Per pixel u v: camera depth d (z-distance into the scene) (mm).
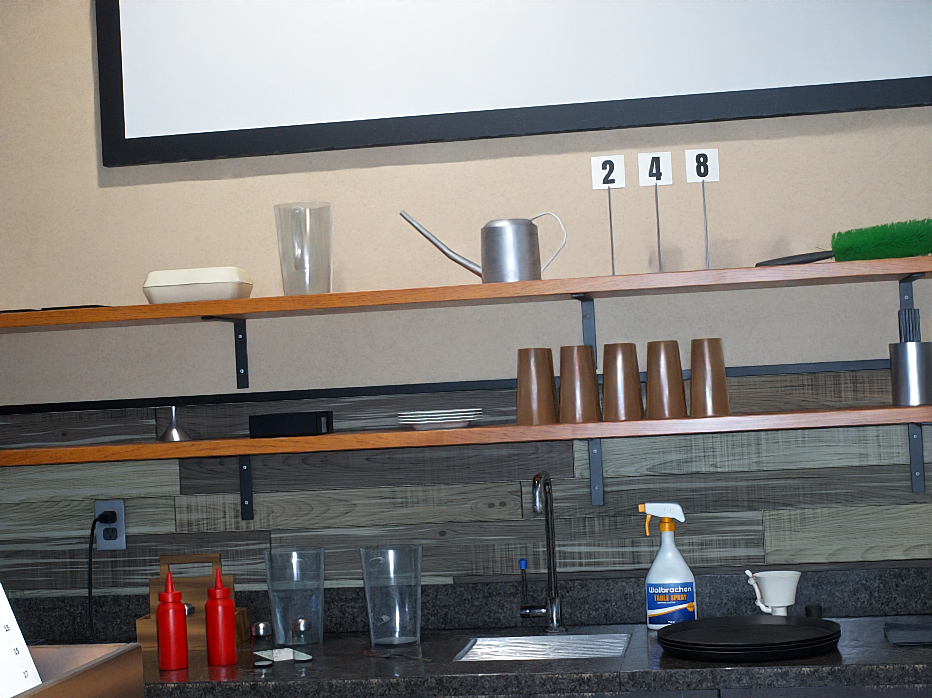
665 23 3634
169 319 3622
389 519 3742
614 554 3662
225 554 3798
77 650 1238
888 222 3594
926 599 3537
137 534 3843
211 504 3806
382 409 3748
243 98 3778
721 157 3652
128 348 3854
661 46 3634
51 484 3864
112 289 3862
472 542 3711
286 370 3795
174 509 3822
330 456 3762
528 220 3559
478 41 3697
